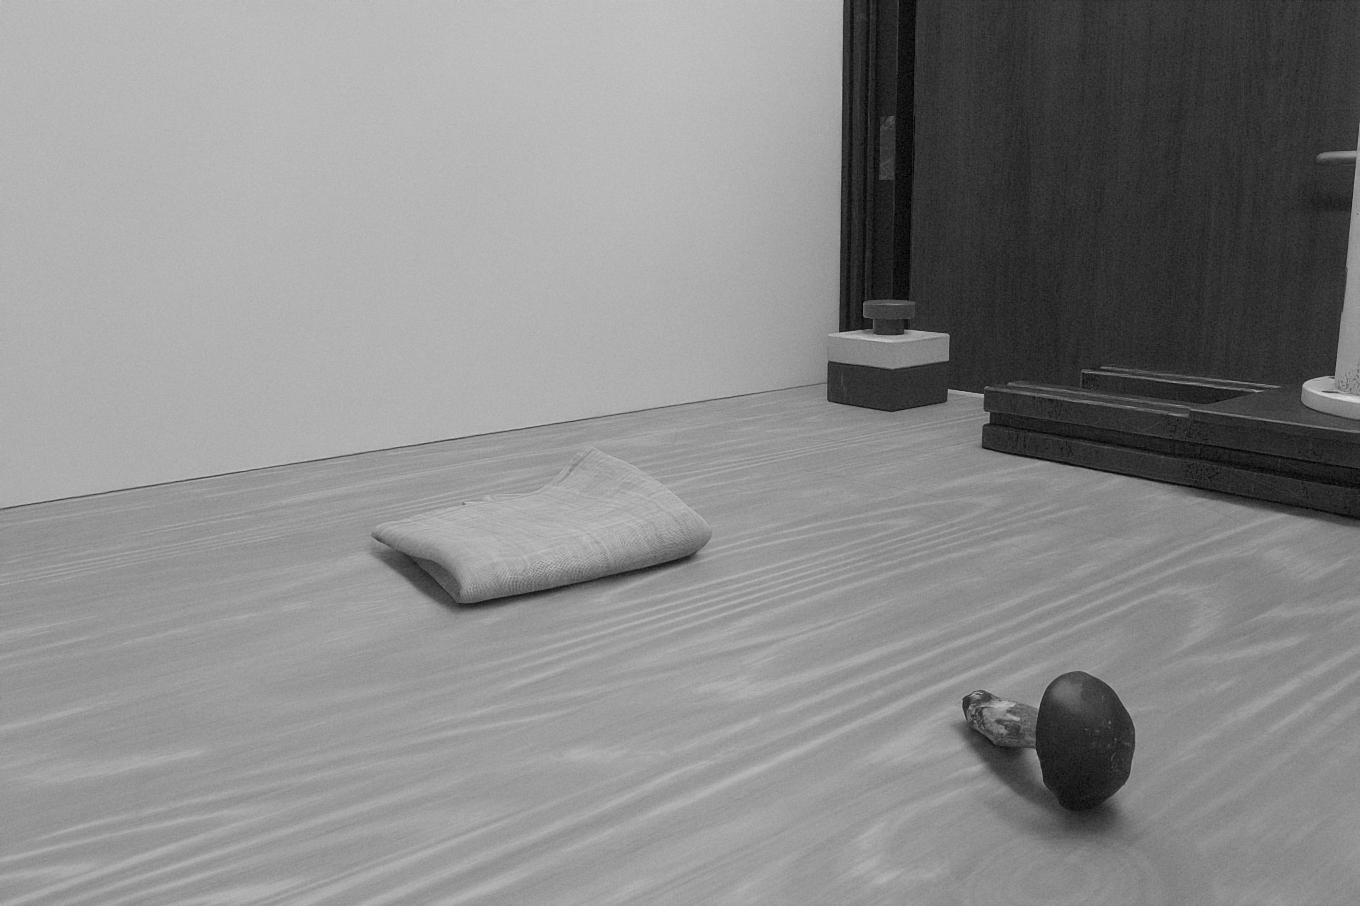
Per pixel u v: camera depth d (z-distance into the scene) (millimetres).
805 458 710
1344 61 1442
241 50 652
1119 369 793
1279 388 665
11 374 604
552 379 824
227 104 653
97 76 607
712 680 381
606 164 824
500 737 342
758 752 330
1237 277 1596
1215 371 1642
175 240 647
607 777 317
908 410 869
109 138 616
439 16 725
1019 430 706
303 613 448
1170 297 1682
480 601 454
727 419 841
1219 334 1629
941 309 2032
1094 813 294
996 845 280
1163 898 257
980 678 379
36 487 621
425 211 741
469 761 327
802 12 920
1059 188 1806
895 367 855
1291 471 587
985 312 1956
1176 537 534
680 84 854
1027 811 295
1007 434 713
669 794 307
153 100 627
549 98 786
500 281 784
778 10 903
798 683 378
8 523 583
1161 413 631
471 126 752
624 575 490
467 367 779
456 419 780
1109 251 1751
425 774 320
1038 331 1875
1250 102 1546
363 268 721
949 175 1976
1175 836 282
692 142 870
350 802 304
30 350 608
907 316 877
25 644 418
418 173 734
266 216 677
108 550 535
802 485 642
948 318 2022
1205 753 324
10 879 268
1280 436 582
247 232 672
